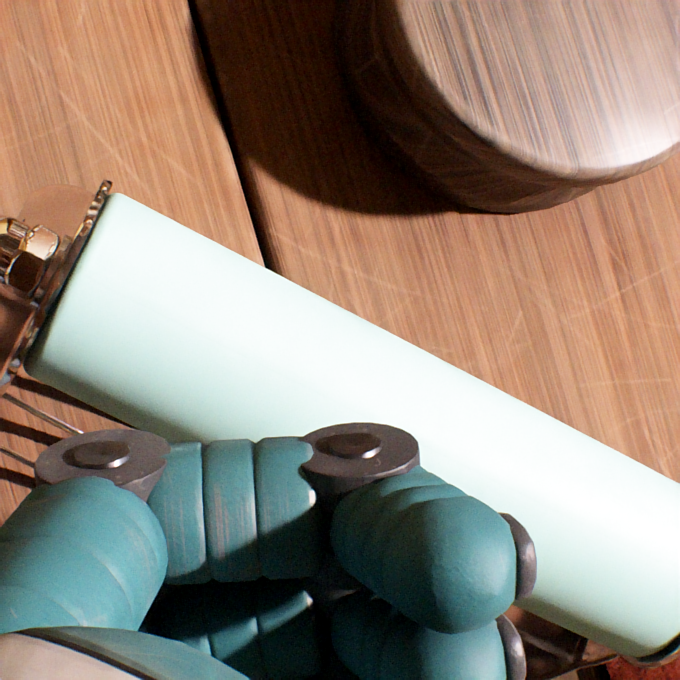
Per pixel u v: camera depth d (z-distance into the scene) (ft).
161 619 0.471
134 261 0.570
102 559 0.395
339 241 1.073
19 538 0.397
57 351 0.570
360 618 0.457
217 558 0.438
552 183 0.992
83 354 0.570
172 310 0.572
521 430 0.628
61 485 0.427
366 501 0.426
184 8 1.056
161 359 0.572
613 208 1.159
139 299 0.567
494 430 0.619
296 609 0.469
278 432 0.589
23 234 0.589
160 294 0.571
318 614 0.472
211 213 1.042
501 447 0.616
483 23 0.959
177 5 1.052
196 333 0.574
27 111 1.004
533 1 0.976
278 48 1.076
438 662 0.428
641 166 0.991
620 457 0.661
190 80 1.049
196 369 0.576
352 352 0.602
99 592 0.381
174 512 0.434
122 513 0.417
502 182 1.051
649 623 0.644
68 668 0.280
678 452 1.151
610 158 0.980
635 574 0.633
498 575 0.398
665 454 1.147
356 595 0.464
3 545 0.392
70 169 1.010
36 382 0.983
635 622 0.644
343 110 1.088
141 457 0.448
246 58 1.066
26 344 0.565
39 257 0.585
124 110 1.029
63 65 1.017
